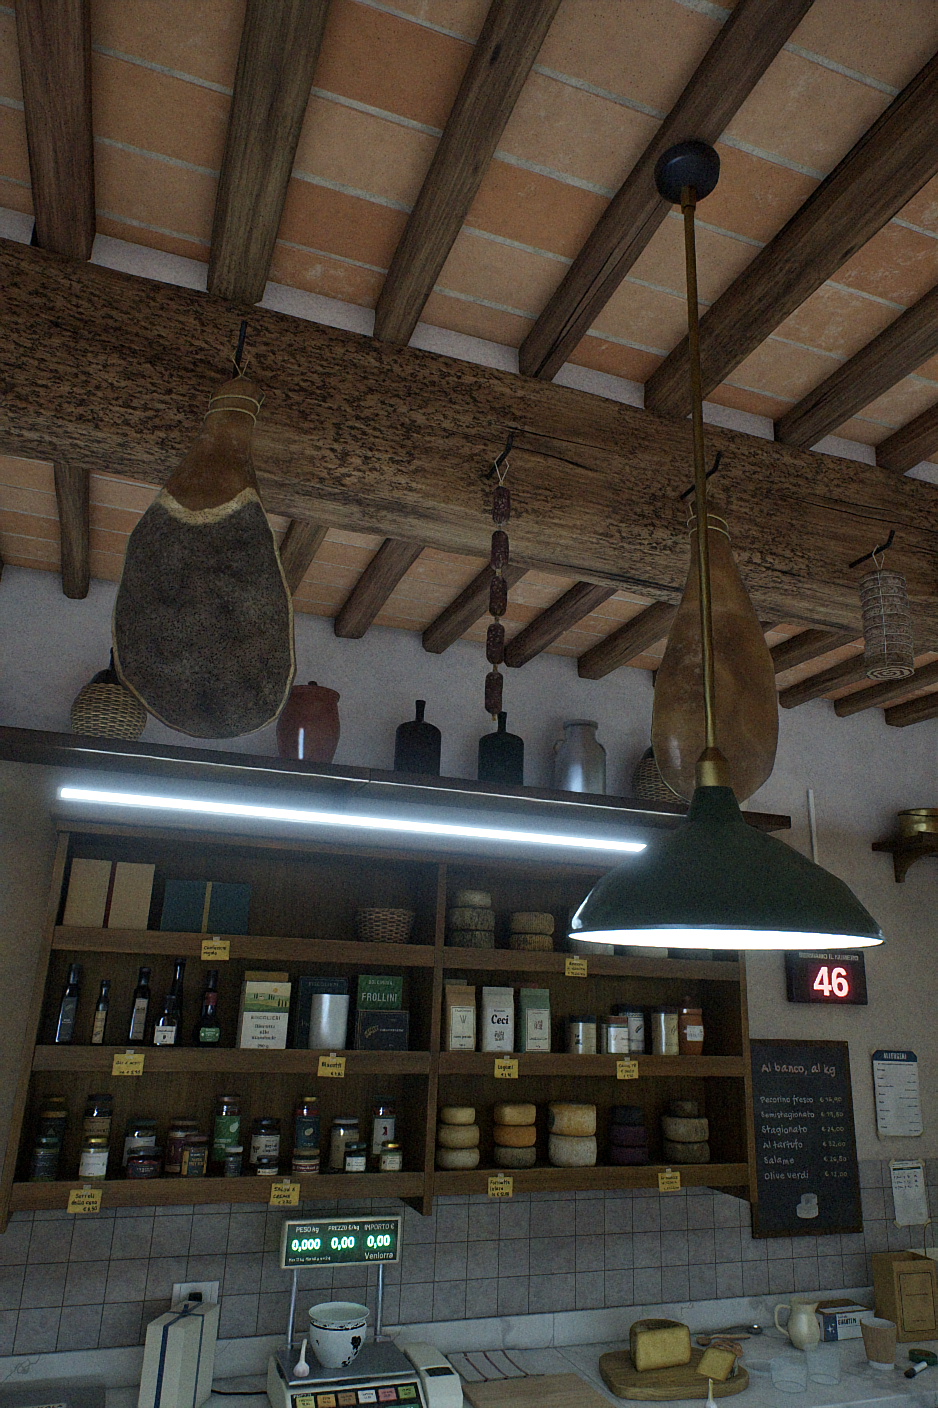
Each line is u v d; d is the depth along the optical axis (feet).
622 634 10.654
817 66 4.266
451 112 4.535
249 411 4.942
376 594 9.569
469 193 4.721
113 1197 7.812
